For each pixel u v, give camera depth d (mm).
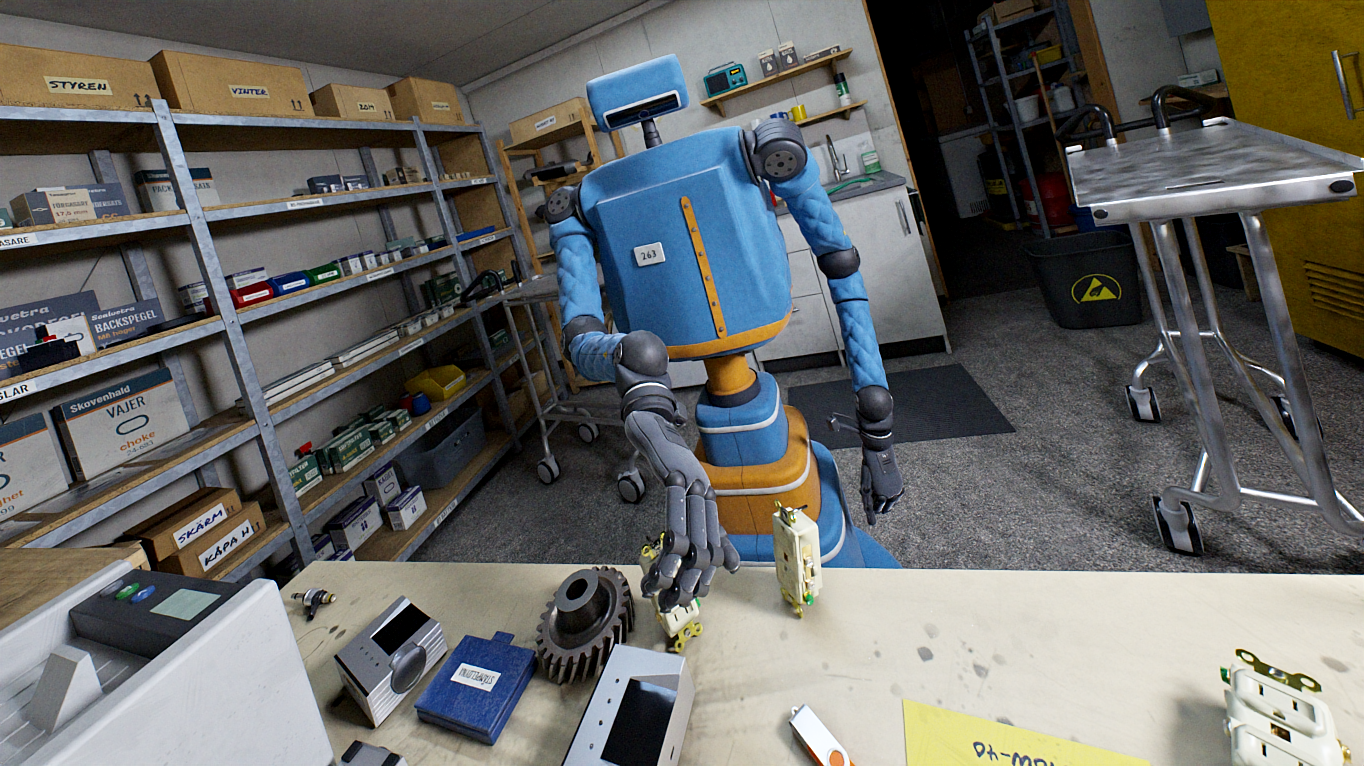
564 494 1951
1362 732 277
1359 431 1196
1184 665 329
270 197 2044
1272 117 1396
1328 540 984
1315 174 729
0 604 607
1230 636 337
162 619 426
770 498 888
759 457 926
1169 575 386
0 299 1316
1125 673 335
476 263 3015
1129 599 378
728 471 934
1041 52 3033
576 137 3242
